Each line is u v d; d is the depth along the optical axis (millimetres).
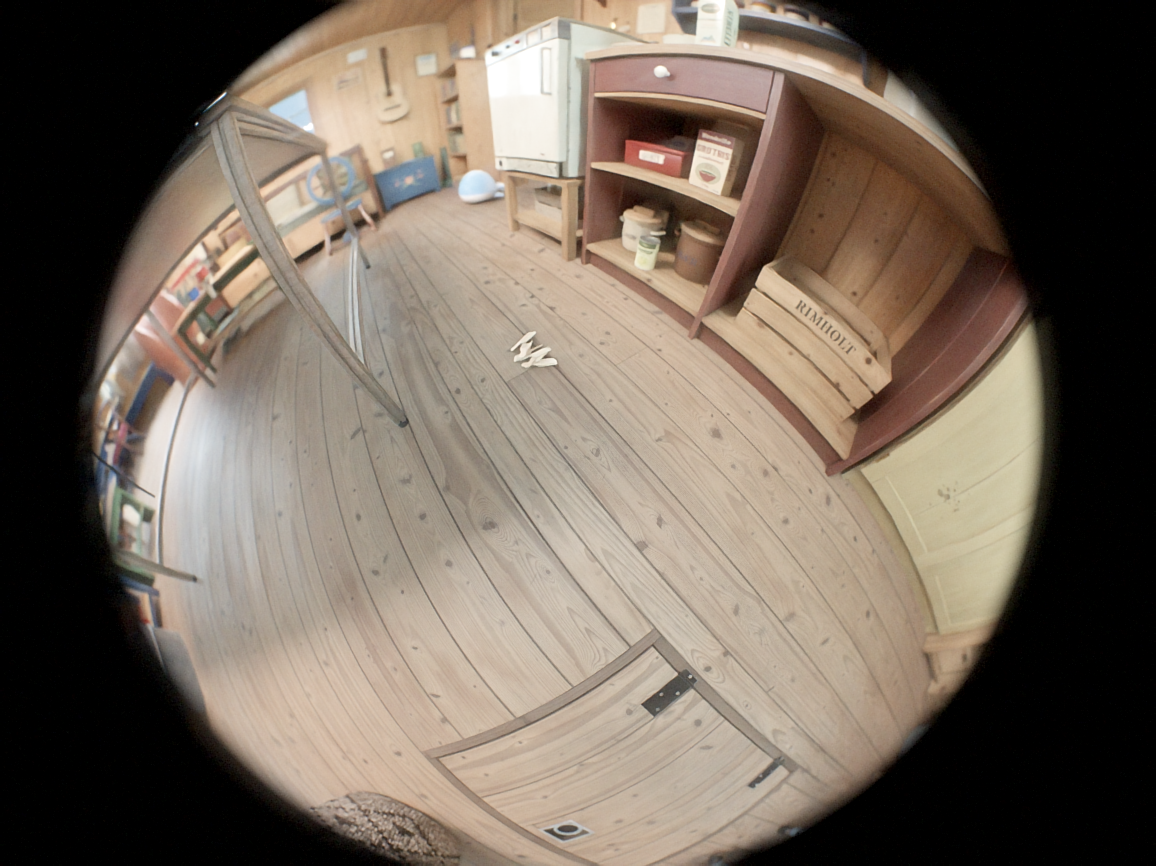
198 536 347
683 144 645
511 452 614
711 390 714
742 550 493
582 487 575
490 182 1471
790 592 427
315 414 658
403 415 621
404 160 1753
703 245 702
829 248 554
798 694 275
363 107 953
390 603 424
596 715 325
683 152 516
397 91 972
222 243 817
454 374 730
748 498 555
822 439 575
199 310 525
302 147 279
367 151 1407
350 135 1134
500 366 744
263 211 140
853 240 454
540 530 527
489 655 391
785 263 642
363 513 521
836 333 457
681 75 253
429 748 244
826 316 460
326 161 551
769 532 509
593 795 195
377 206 1566
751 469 592
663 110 544
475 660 382
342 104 773
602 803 176
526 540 516
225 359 871
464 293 938
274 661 251
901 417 330
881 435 386
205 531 372
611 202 844
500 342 794
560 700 345
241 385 739
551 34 244
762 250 640
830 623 360
